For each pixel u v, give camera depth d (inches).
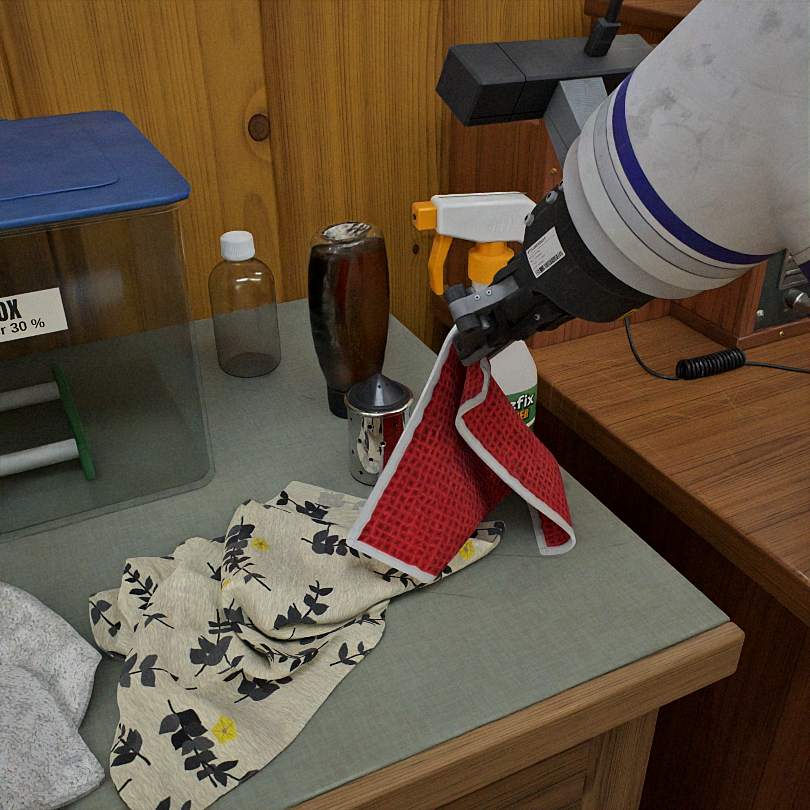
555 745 21.15
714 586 30.33
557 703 20.87
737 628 22.82
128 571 23.31
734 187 13.12
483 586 24.27
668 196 13.89
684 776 34.71
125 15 32.01
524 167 33.97
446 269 43.27
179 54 33.41
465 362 22.45
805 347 36.62
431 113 39.05
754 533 26.64
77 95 32.53
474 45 16.77
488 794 23.17
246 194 37.08
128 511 27.25
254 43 34.41
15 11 30.61
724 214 13.58
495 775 20.60
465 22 37.87
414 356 35.50
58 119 29.85
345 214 39.50
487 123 17.03
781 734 29.04
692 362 34.00
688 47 13.03
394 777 19.24
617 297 16.89
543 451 25.27
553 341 36.92
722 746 32.05
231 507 27.36
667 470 29.45
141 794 18.48
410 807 19.69
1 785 17.81
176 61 33.48
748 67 12.04
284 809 18.72
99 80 32.62
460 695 21.12
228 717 19.91
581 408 33.00
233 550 24.03
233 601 22.22
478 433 23.37
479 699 21.02
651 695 22.03
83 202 22.55
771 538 26.44
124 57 32.63
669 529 31.83
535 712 20.66
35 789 18.24
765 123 12.19
